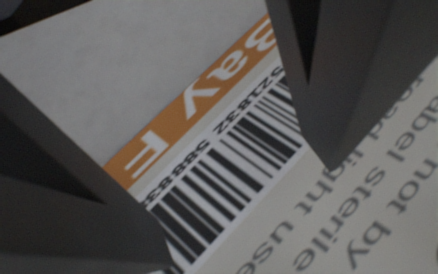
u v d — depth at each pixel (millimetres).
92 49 146
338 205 91
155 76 132
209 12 142
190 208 99
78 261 51
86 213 59
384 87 53
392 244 84
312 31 62
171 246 95
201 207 98
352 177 93
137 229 72
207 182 101
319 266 85
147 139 112
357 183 92
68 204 56
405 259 82
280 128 104
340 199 91
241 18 137
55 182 62
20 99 62
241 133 106
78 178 63
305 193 94
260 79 114
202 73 122
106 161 119
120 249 61
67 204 56
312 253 87
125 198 75
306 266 86
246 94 113
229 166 102
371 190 91
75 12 160
